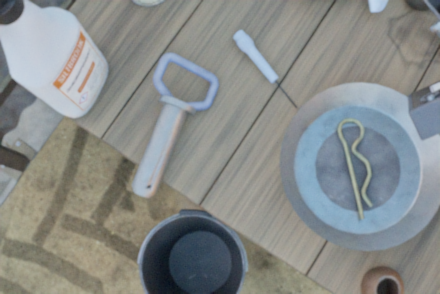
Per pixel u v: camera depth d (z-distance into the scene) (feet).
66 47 1.472
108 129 1.870
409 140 1.765
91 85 1.756
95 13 1.968
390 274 1.575
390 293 1.625
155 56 1.914
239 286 3.619
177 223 3.919
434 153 1.692
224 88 1.873
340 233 1.676
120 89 1.888
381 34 1.902
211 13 1.947
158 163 1.717
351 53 1.888
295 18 1.930
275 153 1.809
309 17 1.929
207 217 3.734
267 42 1.910
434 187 1.666
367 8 1.930
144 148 1.832
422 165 1.734
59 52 1.450
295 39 1.909
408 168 1.745
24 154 4.730
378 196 1.725
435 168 1.683
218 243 4.488
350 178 1.744
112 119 1.863
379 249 1.591
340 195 1.731
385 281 1.690
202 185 1.792
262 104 1.854
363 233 1.692
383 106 1.774
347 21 1.919
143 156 1.748
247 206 1.769
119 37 1.939
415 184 1.729
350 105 1.798
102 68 1.803
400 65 1.870
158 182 1.739
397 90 1.847
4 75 3.914
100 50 1.929
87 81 1.709
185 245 4.494
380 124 1.786
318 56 1.890
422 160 1.735
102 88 1.892
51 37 1.394
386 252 1.713
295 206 1.652
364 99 1.774
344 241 1.632
